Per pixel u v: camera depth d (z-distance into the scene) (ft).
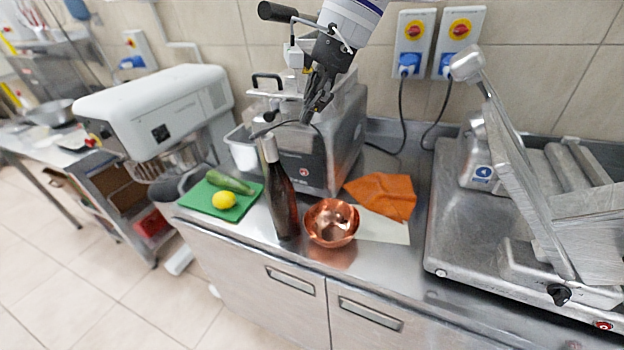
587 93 2.445
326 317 2.474
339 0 1.208
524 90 2.642
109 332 4.390
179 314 4.544
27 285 5.291
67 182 5.256
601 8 2.101
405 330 1.945
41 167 9.338
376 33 2.926
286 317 3.009
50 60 5.737
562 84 2.485
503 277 1.522
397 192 2.581
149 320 4.501
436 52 2.611
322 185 2.349
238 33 3.700
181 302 4.722
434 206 2.099
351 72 2.339
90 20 4.651
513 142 1.698
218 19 3.708
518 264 1.445
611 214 1.017
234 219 2.415
